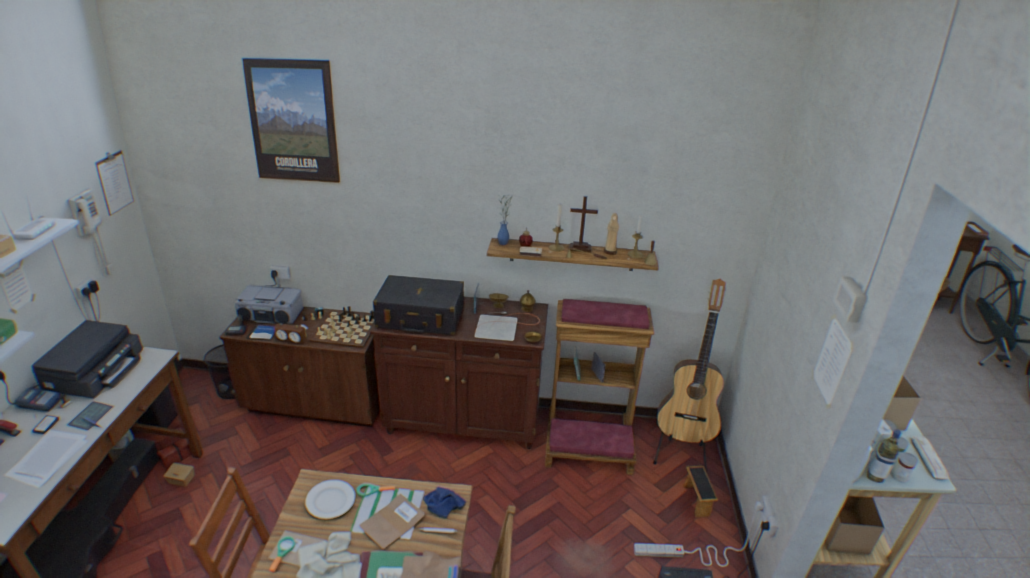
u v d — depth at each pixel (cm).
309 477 240.5
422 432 370.4
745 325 344.9
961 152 157.7
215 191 342.5
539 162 316.9
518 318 342.0
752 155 304.1
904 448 247.7
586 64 290.5
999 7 141.5
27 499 215.7
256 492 320.7
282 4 288.4
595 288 350.4
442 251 347.9
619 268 342.7
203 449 345.2
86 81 295.7
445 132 313.6
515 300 359.3
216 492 318.2
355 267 358.6
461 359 329.2
